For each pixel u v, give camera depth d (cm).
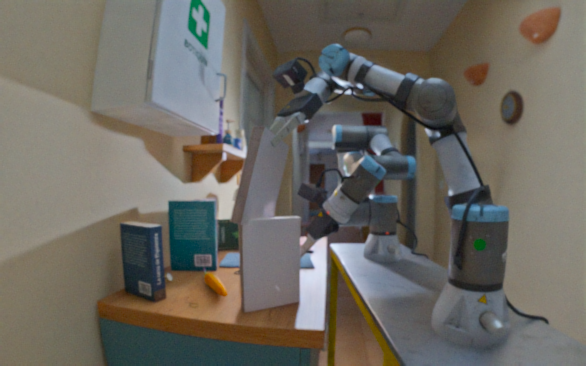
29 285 36.4
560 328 91.1
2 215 32.3
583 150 85.0
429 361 31.7
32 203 38.0
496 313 33.7
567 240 93.6
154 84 49.8
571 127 90.7
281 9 196.4
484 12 146.8
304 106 57.0
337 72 51.5
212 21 74.4
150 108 53.2
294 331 46.2
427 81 42.5
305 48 263.3
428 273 69.2
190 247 77.3
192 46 64.0
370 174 57.6
